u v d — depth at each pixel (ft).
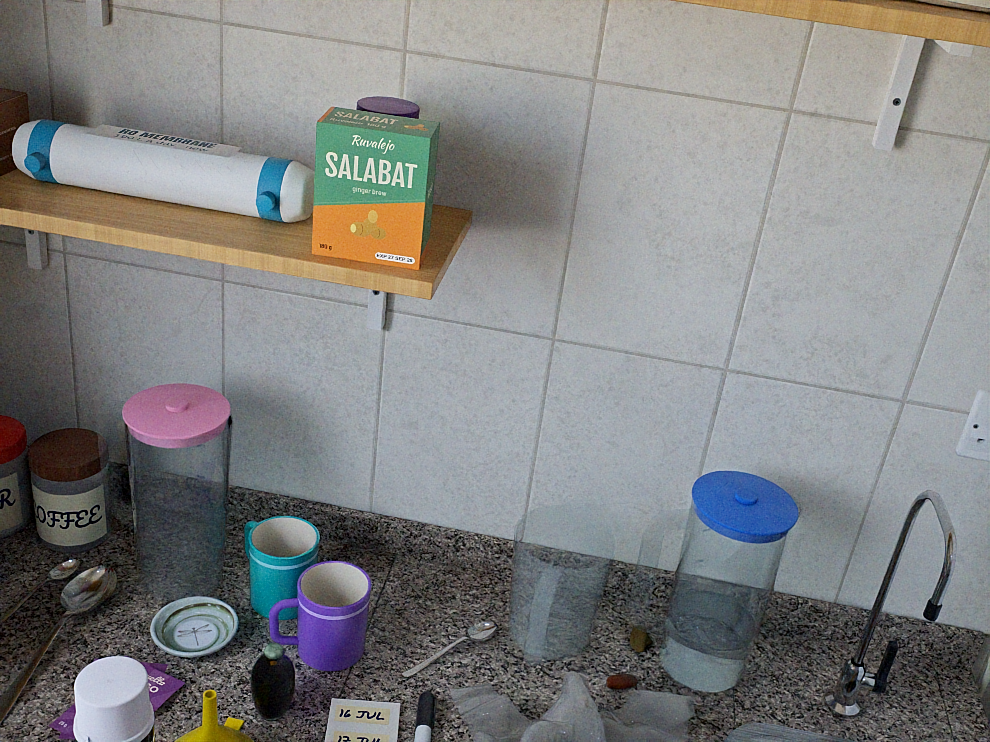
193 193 3.509
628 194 3.776
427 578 4.494
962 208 3.610
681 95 3.591
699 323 3.955
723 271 3.848
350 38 3.686
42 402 4.618
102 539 4.474
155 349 4.399
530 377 4.173
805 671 4.263
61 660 3.868
